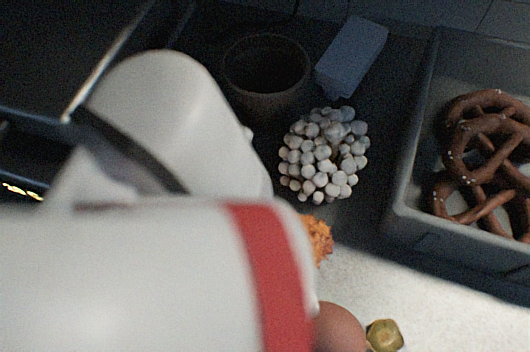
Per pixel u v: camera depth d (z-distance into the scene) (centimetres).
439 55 53.8
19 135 43.1
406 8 58.5
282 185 50.3
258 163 25.7
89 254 6.7
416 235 41.2
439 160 50.0
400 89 57.4
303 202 49.1
